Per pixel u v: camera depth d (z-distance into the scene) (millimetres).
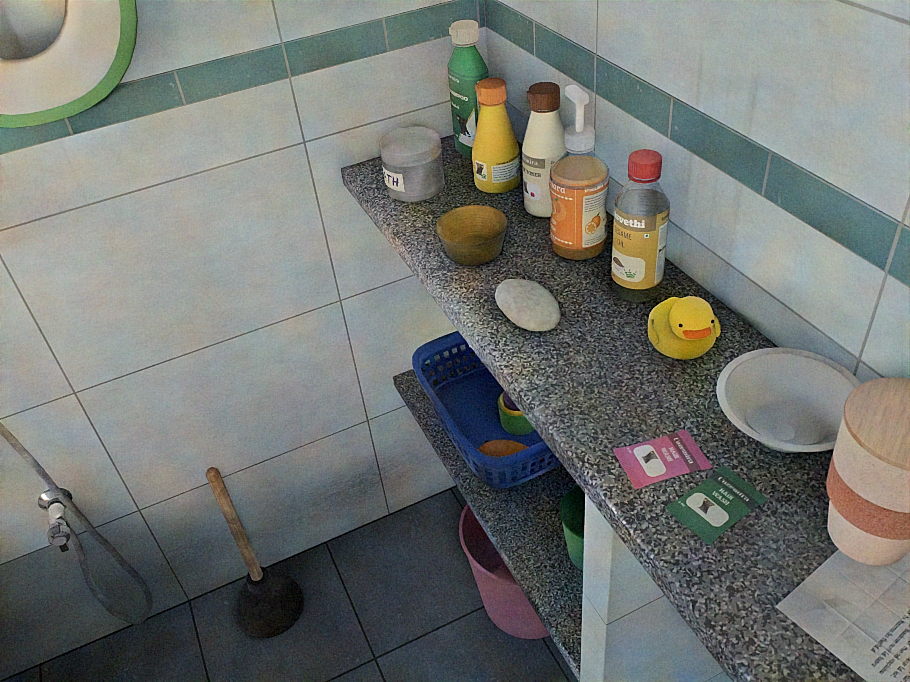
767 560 651
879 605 611
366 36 1146
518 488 1296
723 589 635
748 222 822
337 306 1396
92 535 1367
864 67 631
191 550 1577
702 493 702
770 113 741
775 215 782
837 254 725
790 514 682
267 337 1369
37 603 1483
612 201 1055
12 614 1472
